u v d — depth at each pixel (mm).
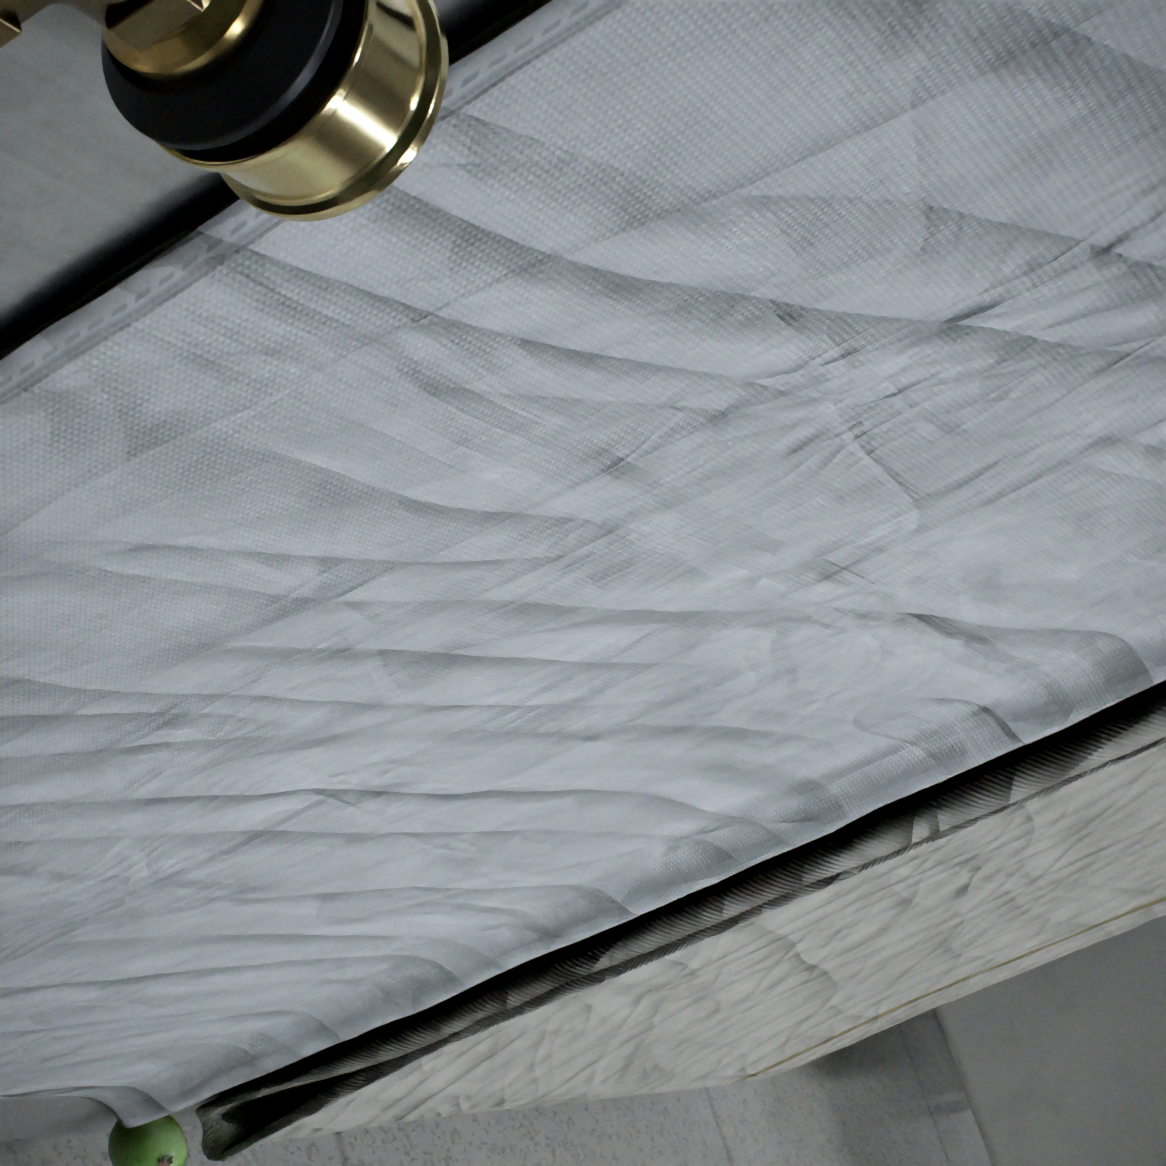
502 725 417
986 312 304
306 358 254
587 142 230
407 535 314
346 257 236
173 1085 638
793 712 476
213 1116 720
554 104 222
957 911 833
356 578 323
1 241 218
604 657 398
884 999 1029
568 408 291
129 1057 607
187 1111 740
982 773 629
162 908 463
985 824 678
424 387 271
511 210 238
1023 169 267
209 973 535
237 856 445
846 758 531
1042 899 883
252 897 479
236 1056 628
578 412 293
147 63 169
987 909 858
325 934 536
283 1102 755
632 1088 983
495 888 546
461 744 420
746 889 631
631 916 576
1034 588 446
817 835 553
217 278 232
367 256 238
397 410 275
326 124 176
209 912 481
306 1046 620
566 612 367
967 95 245
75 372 241
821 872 622
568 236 247
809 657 442
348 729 389
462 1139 983
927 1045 1654
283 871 467
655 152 236
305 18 168
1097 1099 1300
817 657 444
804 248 268
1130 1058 1295
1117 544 436
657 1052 913
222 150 177
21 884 415
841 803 547
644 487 325
